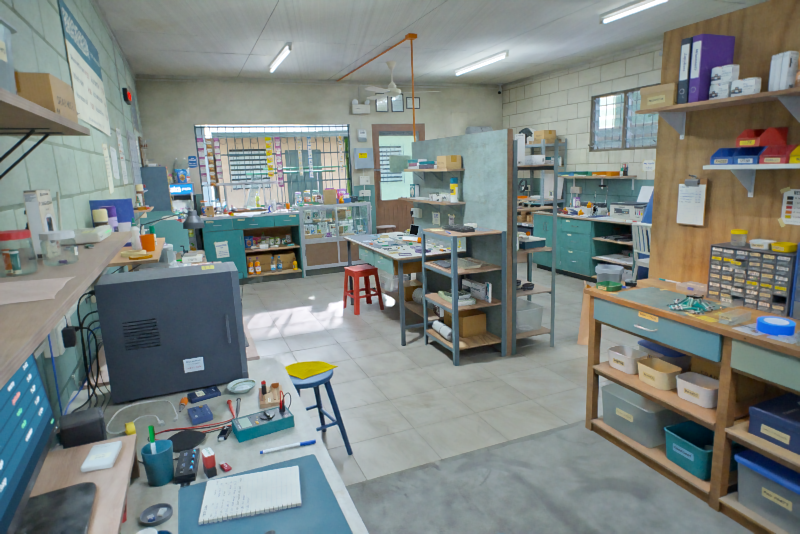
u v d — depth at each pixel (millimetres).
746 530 2057
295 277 7080
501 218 3814
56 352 1527
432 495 2336
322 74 6873
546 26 4851
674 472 2336
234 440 1416
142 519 1106
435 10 4206
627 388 2563
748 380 2288
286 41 5034
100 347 2335
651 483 2367
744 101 2211
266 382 1793
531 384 3451
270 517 1094
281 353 4214
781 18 2170
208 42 4972
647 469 2473
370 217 7387
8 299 812
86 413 1276
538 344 4193
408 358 3997
